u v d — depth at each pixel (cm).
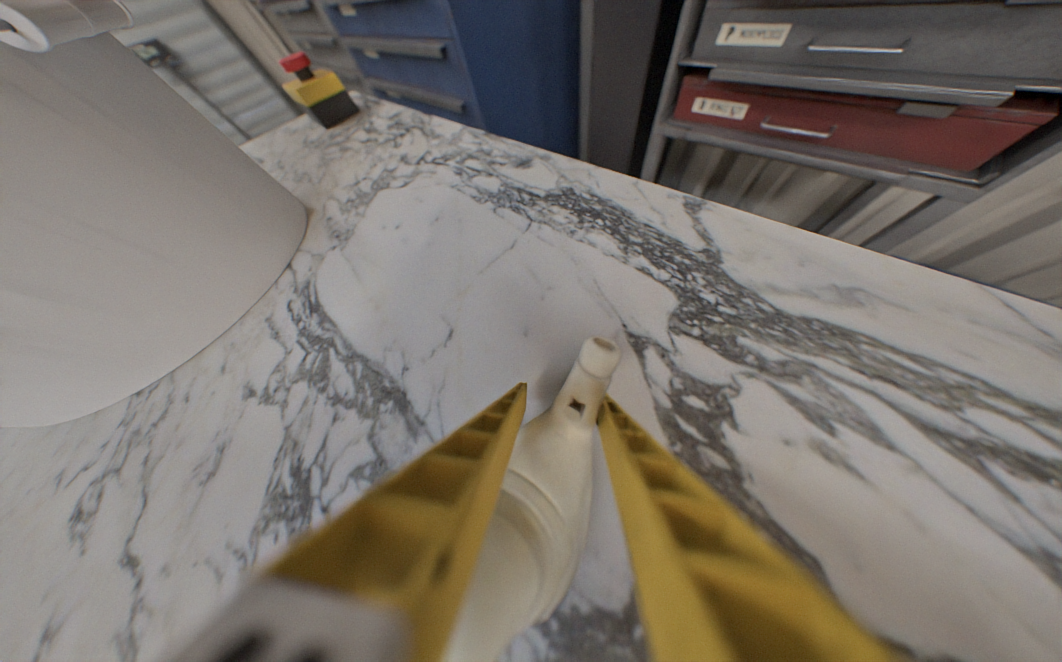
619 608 8.4
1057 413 9.2
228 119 206.2
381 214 23.7
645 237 16.9
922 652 7.1
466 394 13.2
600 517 9.7
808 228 78.7
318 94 36.6
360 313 17.4
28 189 11.3
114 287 13.9
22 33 10.6
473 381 13.5
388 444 12.5
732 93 45.7
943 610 7.4
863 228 69.8
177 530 12.0
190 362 17.6
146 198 14.4
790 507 9.0
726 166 83.5
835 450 9.6
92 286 13.3
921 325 11.4
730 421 10.7
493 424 7.8
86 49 13.4
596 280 15.7
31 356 12.9
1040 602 7.2
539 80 81.7
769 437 10.2
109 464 14.4
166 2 168.3
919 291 12.2
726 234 15.9
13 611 11.3
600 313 14.4
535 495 7.7
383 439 12.6
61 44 12.5
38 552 12.5
